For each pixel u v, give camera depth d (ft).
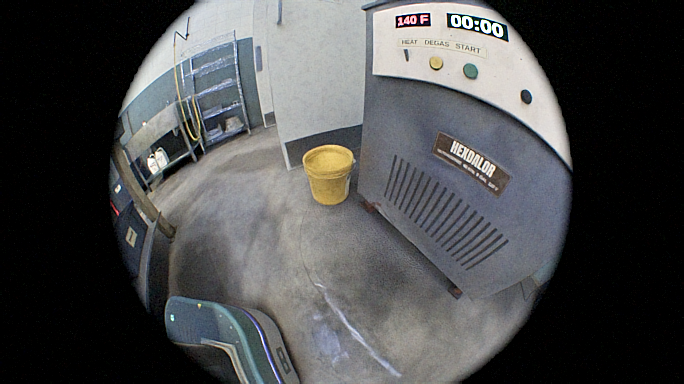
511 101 0.245
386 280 1.442
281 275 1.479
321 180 2.024
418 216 1.291
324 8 1.221
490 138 0.501
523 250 0.310
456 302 0.978
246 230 1.958
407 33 0.516
